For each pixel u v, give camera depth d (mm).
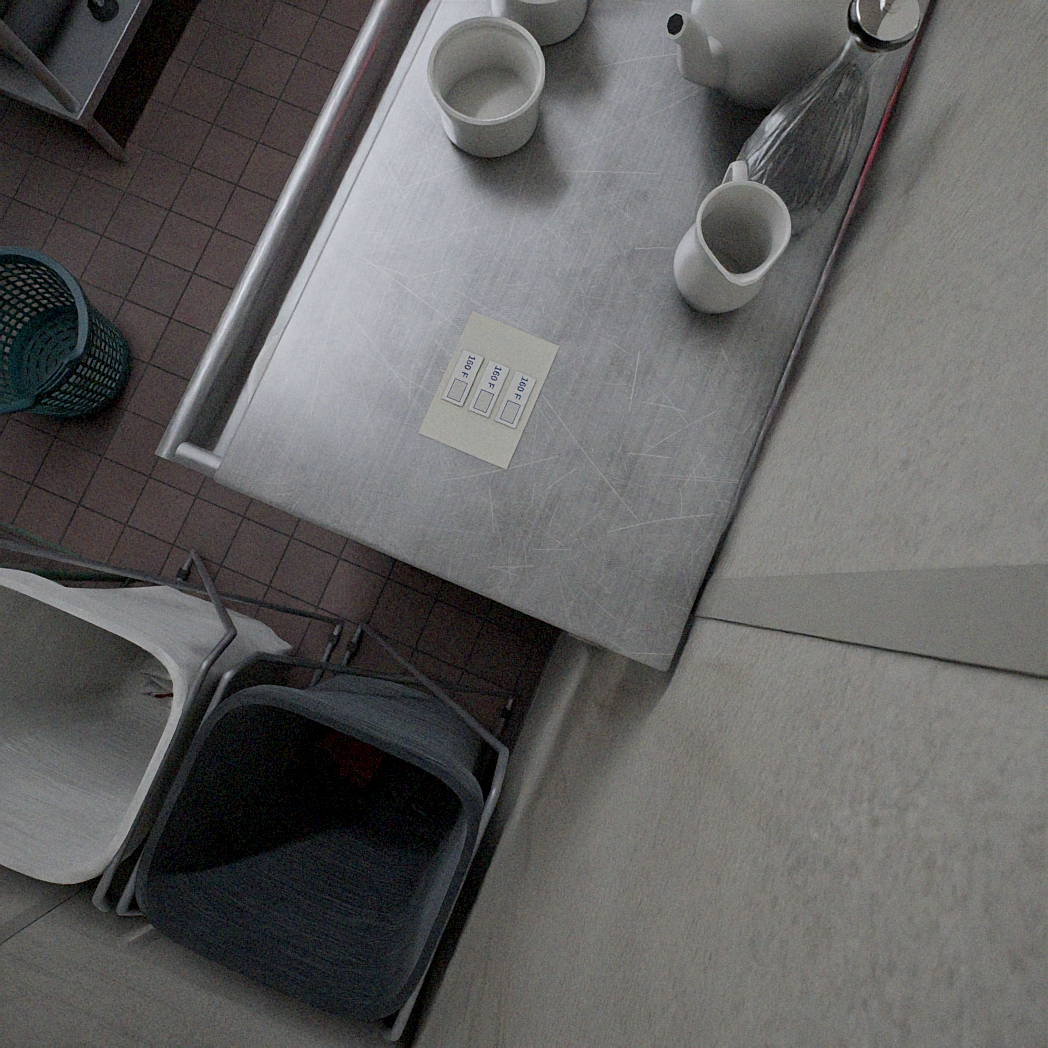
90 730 1602
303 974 1122
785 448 429
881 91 508
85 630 1571
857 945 175
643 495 477
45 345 2026
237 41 2141
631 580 470
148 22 2148
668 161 503
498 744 1216
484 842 1457
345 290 492
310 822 1610
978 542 195
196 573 1966
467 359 485
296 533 1978
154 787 1130
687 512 475
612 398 484
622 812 454
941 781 170
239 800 1399
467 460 479
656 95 508
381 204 499
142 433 2009
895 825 180
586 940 414
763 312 490
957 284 279
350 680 1576
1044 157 251
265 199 2086
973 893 146
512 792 1295
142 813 1126
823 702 246
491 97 502
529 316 490
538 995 474
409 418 482
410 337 489
